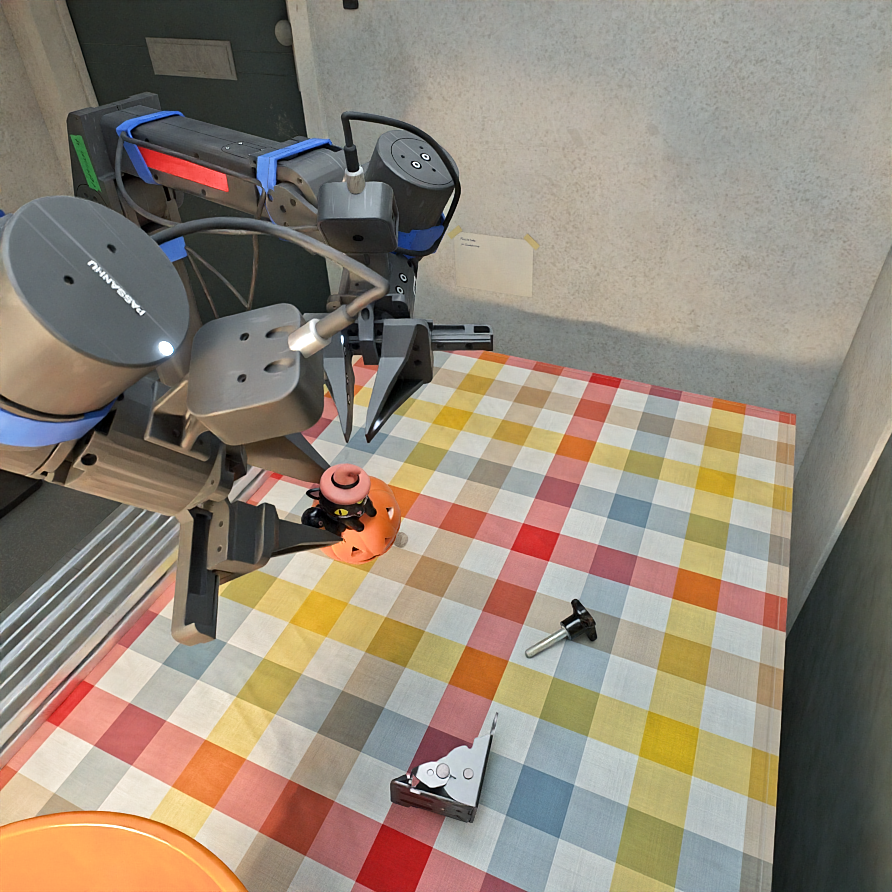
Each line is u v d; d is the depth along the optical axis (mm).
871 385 1098
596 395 1078
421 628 745
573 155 1419
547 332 1710
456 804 553
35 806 605
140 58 1876
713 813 586
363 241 432
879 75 1115
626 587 781
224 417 250
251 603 778
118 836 339
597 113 1349
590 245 1521
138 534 820
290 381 246
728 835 572
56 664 675
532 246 1584
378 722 661
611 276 1543
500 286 1689
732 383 1567
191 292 736
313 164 504
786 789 864
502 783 612
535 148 1446
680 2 1178
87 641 697
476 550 831
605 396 1075
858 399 1168
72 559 785
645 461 951
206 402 251
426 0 1364
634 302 1556
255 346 259
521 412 1048
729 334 1500
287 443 364
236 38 1708
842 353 1414
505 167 1501
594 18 1252
